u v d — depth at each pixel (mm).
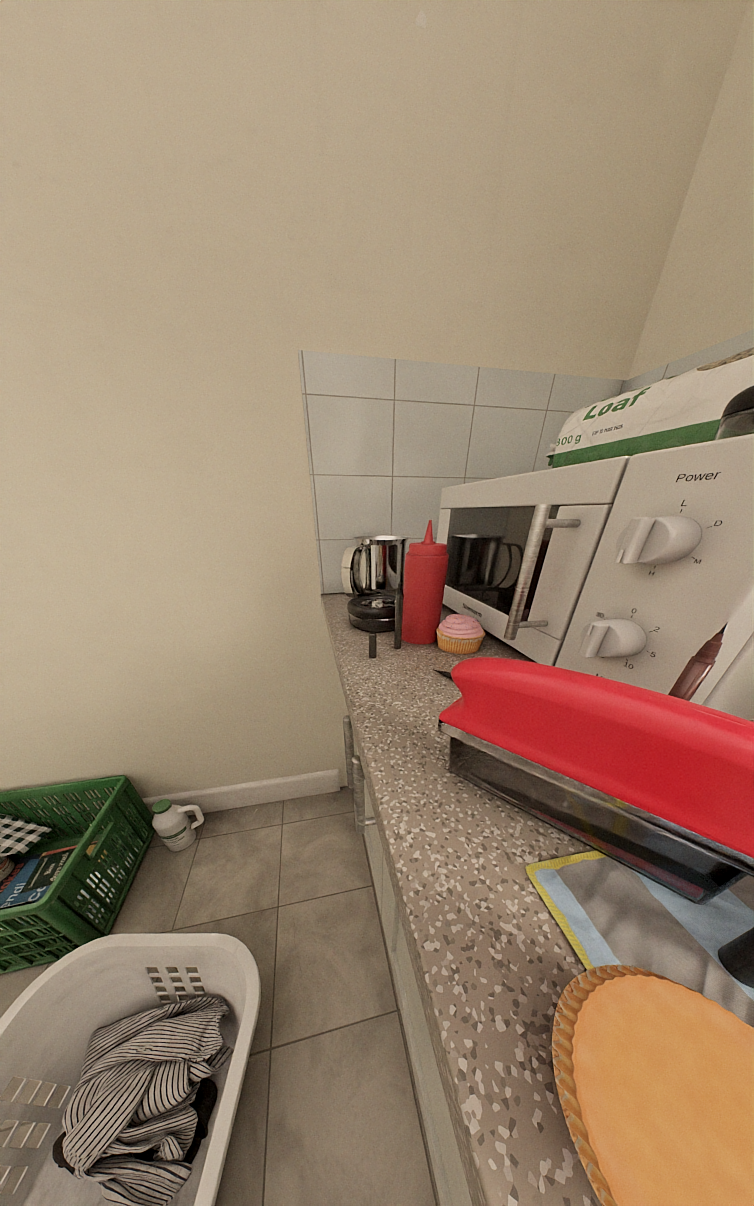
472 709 187
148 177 398
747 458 176
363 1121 495
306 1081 530
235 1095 397
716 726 121
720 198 468
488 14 387
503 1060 107
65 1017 512
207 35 358
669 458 212
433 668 376
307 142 408
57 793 818
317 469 591
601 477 260
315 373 520
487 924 142
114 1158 428
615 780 146
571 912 145
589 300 549
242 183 414
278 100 388
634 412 356
